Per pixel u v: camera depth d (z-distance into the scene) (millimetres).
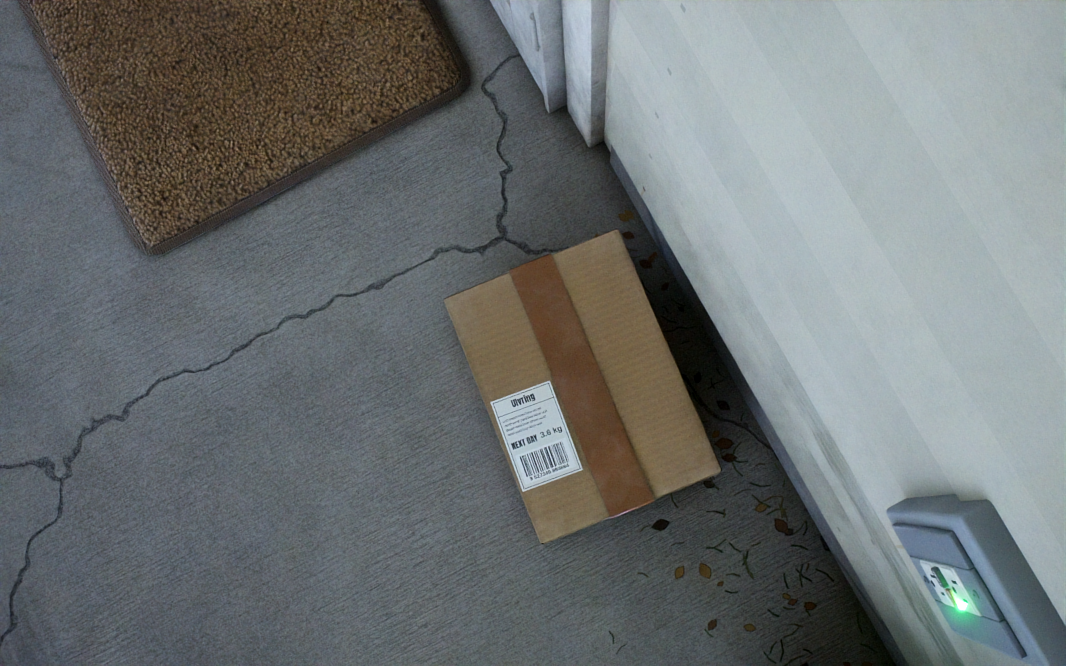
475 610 1252
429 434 1284
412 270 1313
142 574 1279
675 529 1253
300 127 1330
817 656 1224
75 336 1325
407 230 1321
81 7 1370
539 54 1164
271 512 1281
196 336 1316
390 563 1265
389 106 1332
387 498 1276
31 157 1361
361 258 1319
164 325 1321
